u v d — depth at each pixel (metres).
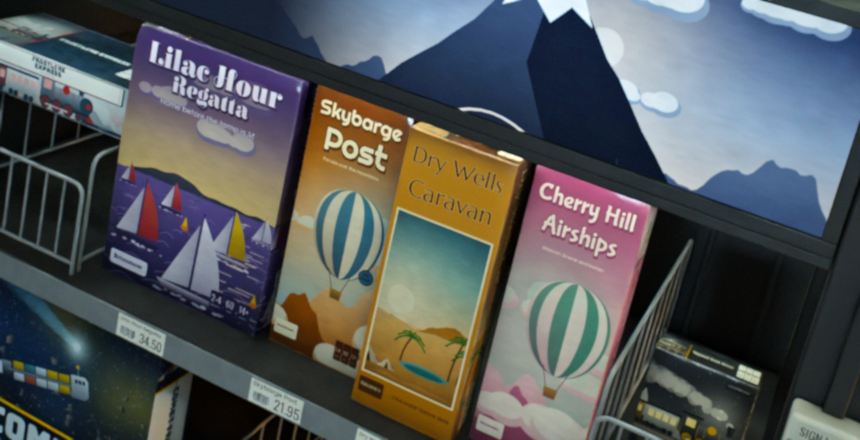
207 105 1.028
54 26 1.234
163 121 1.052
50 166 1.306
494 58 0.854
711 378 0.926
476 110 0.866
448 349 0.938
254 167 1.018
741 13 0.773
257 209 1.023
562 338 0.919
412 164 0.926
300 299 1.029
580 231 0.899
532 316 0.928
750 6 0.770
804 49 0.759
